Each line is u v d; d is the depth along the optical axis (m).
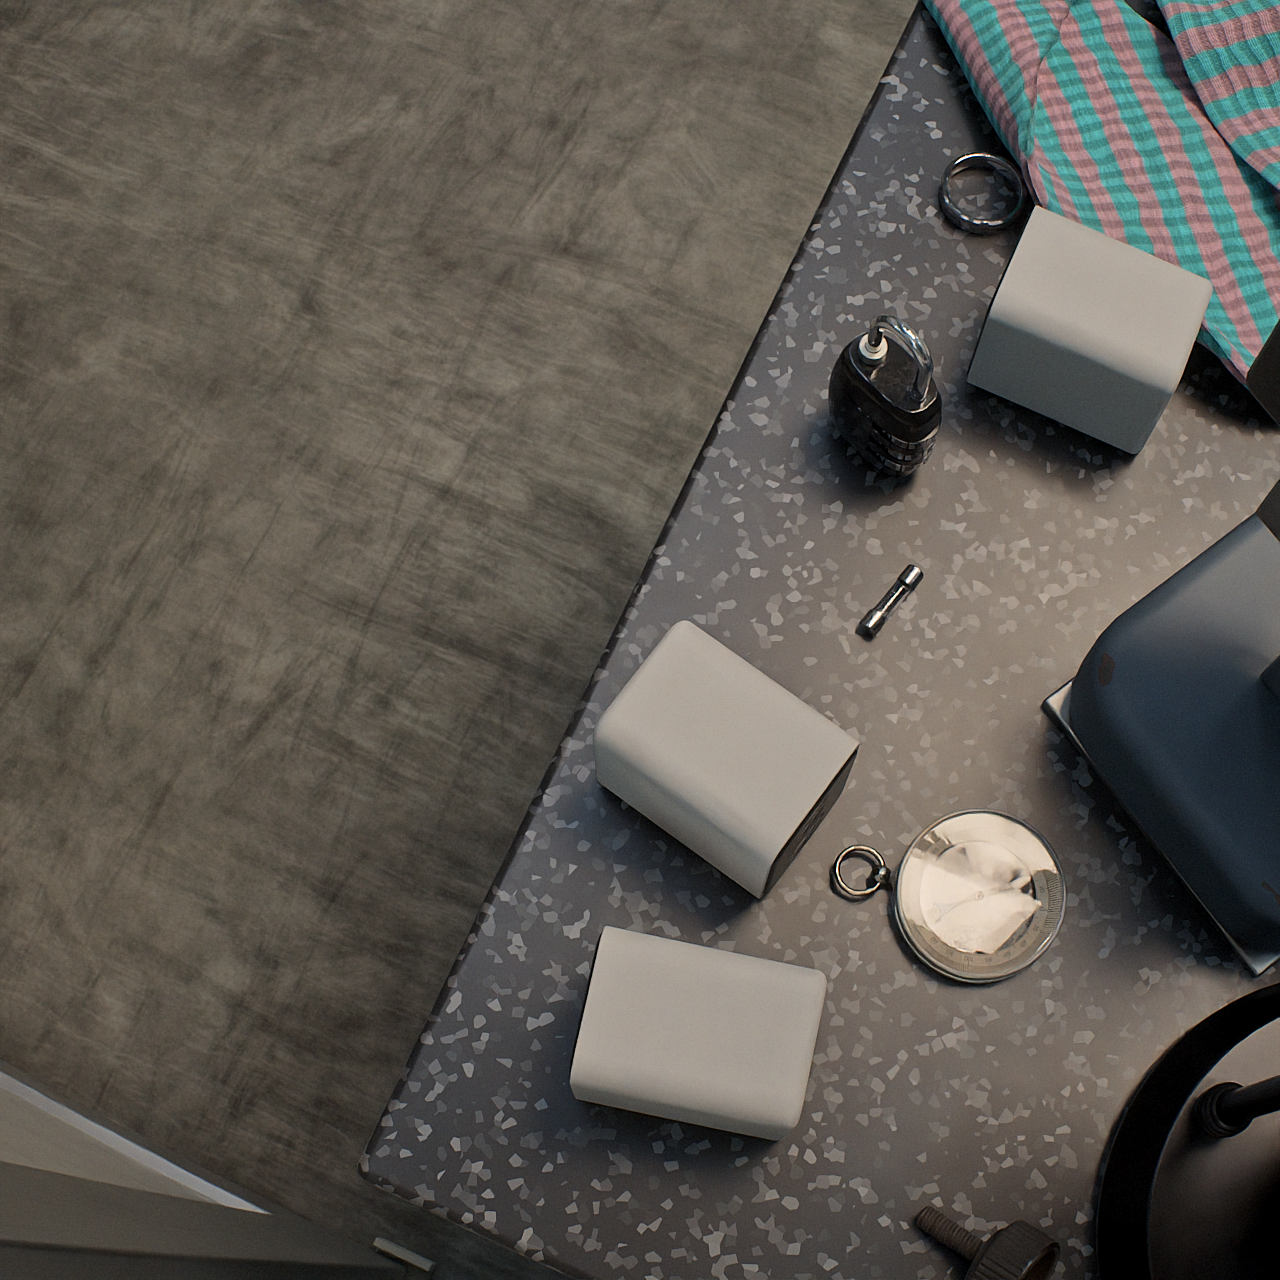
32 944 1.291
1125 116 0.519
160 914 1.299
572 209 1.474
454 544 1.385
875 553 0.483
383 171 1.485
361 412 1.418
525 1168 0.435
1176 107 0.521
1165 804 0.431
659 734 0.421
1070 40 0.528
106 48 1.528
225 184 1.483
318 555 1.382
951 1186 0.434
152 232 1.469
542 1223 0.431
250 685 1.351
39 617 1.367
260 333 1.440
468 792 1.327
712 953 0.408
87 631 1.364
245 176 1.485
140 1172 1.031
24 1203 0.527
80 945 1.291
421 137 1.496
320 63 1.520
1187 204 0.511
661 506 1.394
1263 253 0.505
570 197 1.477
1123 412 0.470
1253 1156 0.414
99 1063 1.265
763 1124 0.399
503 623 1.366
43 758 1.334
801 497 0.488
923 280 0.508
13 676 1.353
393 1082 1.263
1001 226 0.509
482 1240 1.230
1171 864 0.454
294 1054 1.269
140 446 1.410
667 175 1.484
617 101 1.506
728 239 1.465
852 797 0.463
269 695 1.349
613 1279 0.427
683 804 0.421
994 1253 0.408
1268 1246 0.407
